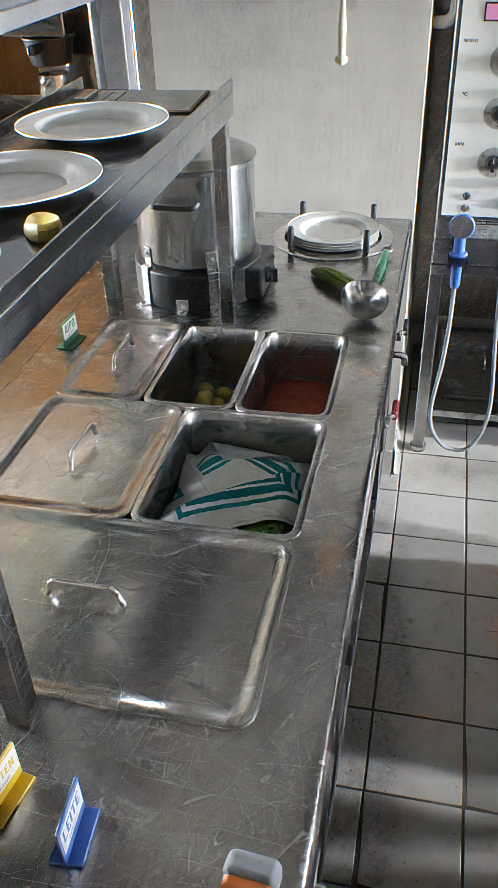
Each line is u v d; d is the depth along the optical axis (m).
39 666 1.014
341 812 1.790
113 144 1.233
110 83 2.077
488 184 2.270
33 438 1.427
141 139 1.251
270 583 1.120
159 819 0.845
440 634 2.196
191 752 0.908
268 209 2.340
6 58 3.204
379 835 1.744
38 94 3.249
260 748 0.910
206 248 1.748
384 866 1.690
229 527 1.296
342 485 1.291
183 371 1.717
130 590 1.117
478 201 2.302
